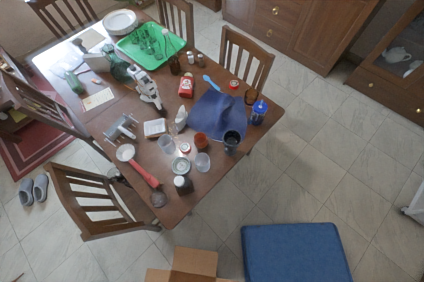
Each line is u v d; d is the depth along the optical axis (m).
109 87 1.206
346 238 1.446
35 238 1.538
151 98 0.997
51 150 1.871
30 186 1.698
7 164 1.825
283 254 1.150
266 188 1.632
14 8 2.093
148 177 0.871
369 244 1.424
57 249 1.496
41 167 1.803
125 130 0.999
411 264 1.360
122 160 0.950
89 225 0.741
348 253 1.404
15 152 1.878
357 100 1.982
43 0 1.458
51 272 1.431
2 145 1.918
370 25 1.878
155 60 1.289
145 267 1.419
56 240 1.525
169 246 1.473
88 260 1.454
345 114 1.915
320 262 1.125
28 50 2.403
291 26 1.981
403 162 1.680
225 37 1.217
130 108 1.128
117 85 1.210
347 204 1.550
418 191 1.457
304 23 1.874
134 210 1.166
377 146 1.754
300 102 2.001
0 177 1.777
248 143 0.998
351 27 1.613
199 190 0.903
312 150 1.764
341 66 2.193
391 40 1.522
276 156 1.754
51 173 0.804
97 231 0.736
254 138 1.009
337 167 1.685
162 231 1.520
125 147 0.998
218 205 1.589
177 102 1.132
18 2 2.086
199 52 1.309
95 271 1.422
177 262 1.228
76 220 0.719
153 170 0.955
